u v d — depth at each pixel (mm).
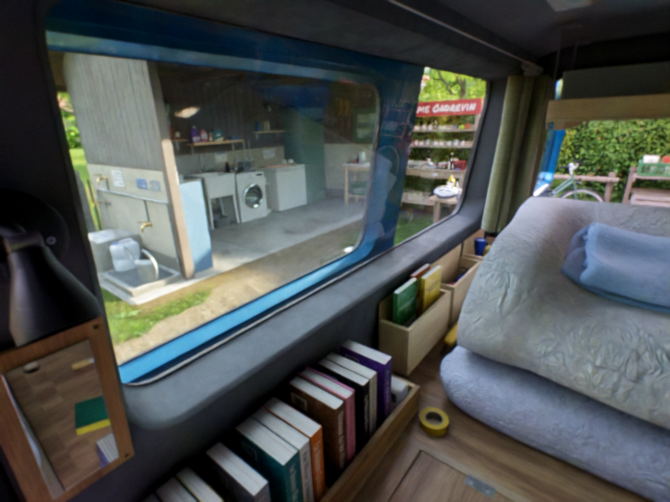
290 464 506
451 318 1092
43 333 214
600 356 601
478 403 742
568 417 658
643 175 4548
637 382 571
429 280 956
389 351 900
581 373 609
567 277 727
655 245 825
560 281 692
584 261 784
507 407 708
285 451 514
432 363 986
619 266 745
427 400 856
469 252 1373
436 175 6014
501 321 667
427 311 929
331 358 714
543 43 1096
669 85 826
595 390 601
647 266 763
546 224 854
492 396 727
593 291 701
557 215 952
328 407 577
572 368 617
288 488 513
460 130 5975
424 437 757
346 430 616
